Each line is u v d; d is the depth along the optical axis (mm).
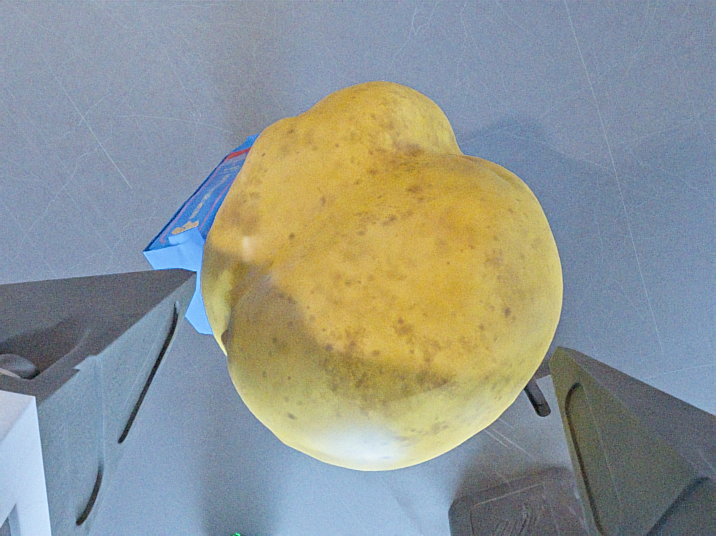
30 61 260
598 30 240
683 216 275
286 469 368
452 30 243
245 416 349
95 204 291
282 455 362
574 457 108
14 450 54
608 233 281
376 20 243
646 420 91
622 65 246
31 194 290
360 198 109
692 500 78
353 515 383
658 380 318
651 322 302
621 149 262
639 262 287
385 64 251
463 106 257
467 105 257
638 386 108
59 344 77
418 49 248
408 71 252
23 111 271
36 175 286
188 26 249
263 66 255
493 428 328
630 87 250
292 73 255
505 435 330
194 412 350
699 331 303
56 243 302
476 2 238
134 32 252
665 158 263
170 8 246
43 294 88
